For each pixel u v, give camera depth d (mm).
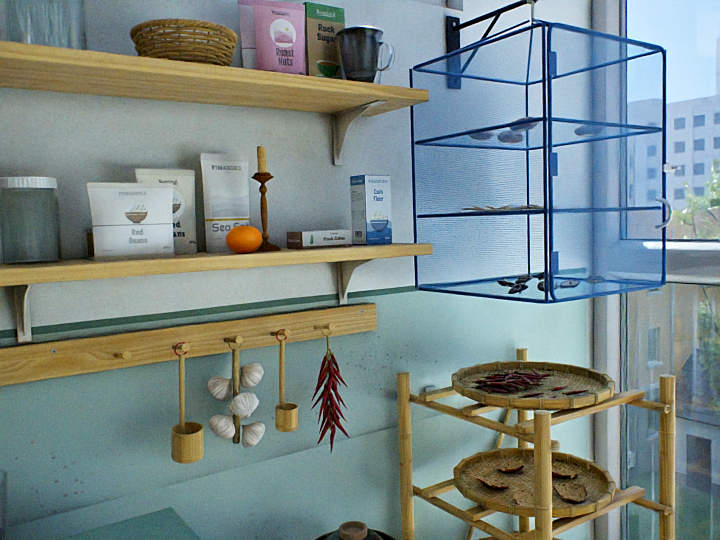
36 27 1039
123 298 1134
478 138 1344
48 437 1075
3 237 1025
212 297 1227
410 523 1473
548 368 1545
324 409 1276
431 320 1540
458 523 1620
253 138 1260
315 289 1355
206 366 1226
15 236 1035
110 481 1135
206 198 1154
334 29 1283
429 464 1557
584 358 1879
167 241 1017
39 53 861
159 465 1183
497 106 1634
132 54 1125
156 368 1172
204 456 1232
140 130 1138
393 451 1492
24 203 1040
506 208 1387
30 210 1045
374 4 1408
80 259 1069
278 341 1289
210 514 1244
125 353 1056
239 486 1276
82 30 1077
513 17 1652
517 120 1149
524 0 1340
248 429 1179
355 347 1419
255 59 1192
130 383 1147
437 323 1551
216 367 1238
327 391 1291
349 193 1393
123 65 922
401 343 1492
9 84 990
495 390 1389
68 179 1075
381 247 1195
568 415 1244
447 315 1569
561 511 1253
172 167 1173
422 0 1552
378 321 1451
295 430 1342
